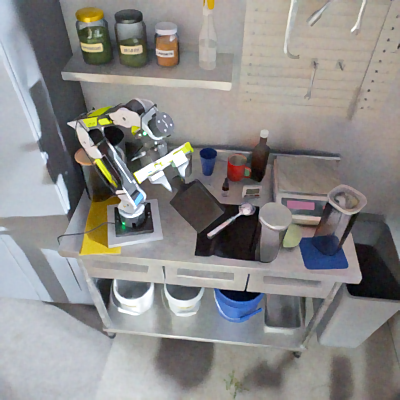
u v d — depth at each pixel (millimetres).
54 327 2030
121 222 1382
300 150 1638
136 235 1359
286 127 1556
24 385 1824
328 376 1866
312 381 1849
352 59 1285
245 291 2037
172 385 1831
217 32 1295
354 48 1257
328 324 1795
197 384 1835
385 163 1644
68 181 1456
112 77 1229
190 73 1237
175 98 1508
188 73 1236
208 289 2047
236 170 1535
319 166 1509
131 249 1340
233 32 1290
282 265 1299
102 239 1367
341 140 1577
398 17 1174
